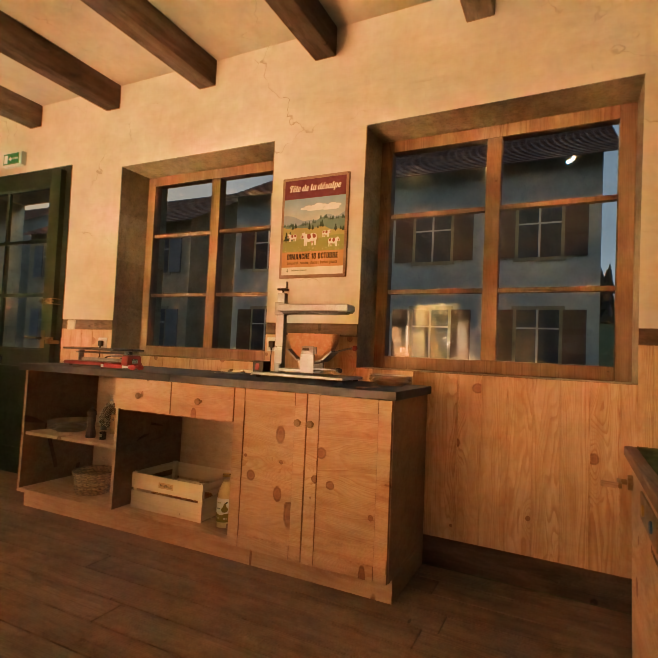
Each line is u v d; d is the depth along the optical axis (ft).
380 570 6.596
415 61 8.723
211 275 11.494
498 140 8.835
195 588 6.970
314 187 9.400
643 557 4.180
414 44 8.751
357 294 8.932
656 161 7.056
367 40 9.158
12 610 6.283
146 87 11.592
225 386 7.835
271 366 9.639
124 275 11.908
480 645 5.924
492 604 6.910
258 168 11.092
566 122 8.370
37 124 13.076
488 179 8.867
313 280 9.347
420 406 7.879
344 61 9.343
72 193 12.514
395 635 6.035
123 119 11.867
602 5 7.490
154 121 11.419
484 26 8.234
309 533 7.084
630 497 6.942
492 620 6.492
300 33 8.796
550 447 7.410
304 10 8.294
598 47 7.474
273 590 7.001
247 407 7.711
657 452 4.667
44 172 12.732
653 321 6.948
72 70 10.808
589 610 6.907
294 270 9.482
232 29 9.658
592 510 7.130
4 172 13.784
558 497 7.326
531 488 7.495
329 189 9.255
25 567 7.449
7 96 12.400
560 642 6.086
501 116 8.558
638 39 7.256
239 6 9.015
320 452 7.112
